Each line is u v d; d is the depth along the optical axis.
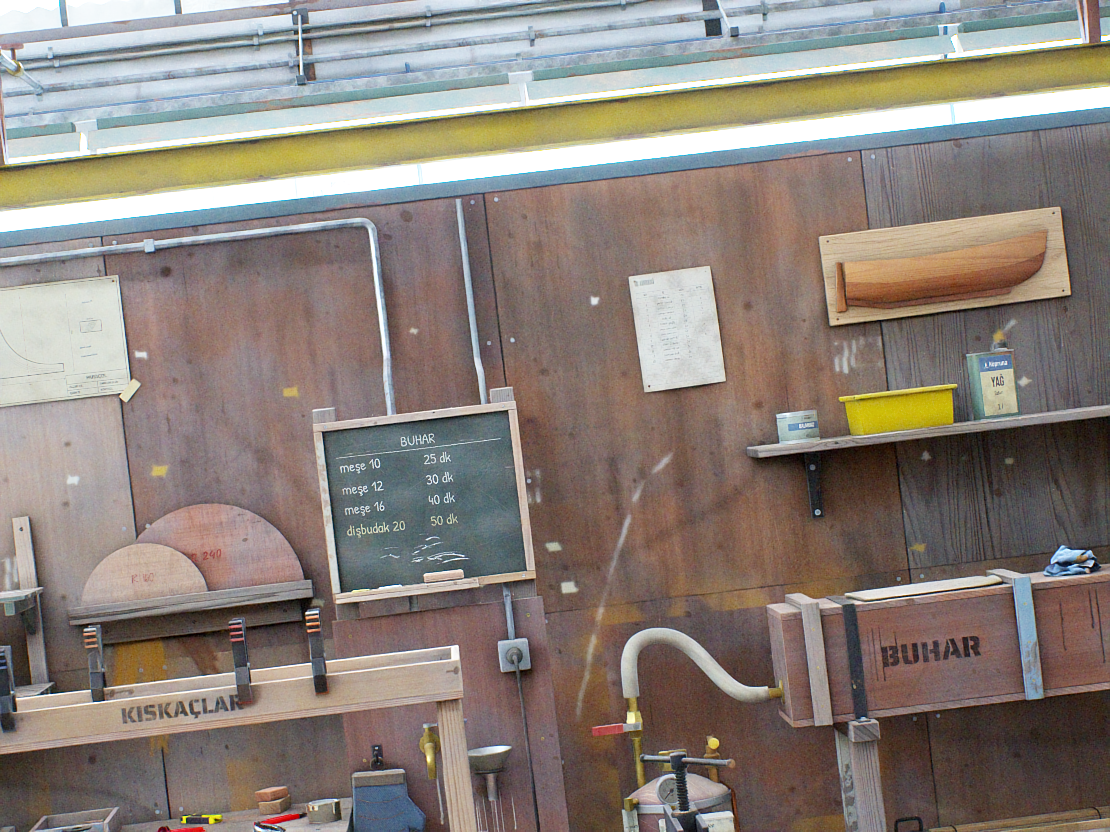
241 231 6.492
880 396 6.375
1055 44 9.260
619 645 6.566
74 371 6.502
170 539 6.490
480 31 9.601
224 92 9.511
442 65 9.595
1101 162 6.618
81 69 9.539
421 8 9.592
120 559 6.459
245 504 6.526
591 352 6.563
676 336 6.564
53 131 8.943
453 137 8.124
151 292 6.517
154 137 8.875
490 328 6.553
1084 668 6.046
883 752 6.595
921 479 6.599
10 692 4.022
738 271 6.579
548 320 6.559
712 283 6.576
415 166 9.590
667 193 6.572
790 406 6.585
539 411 6.558
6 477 6.501
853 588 6.592
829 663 6.020
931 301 6.574
